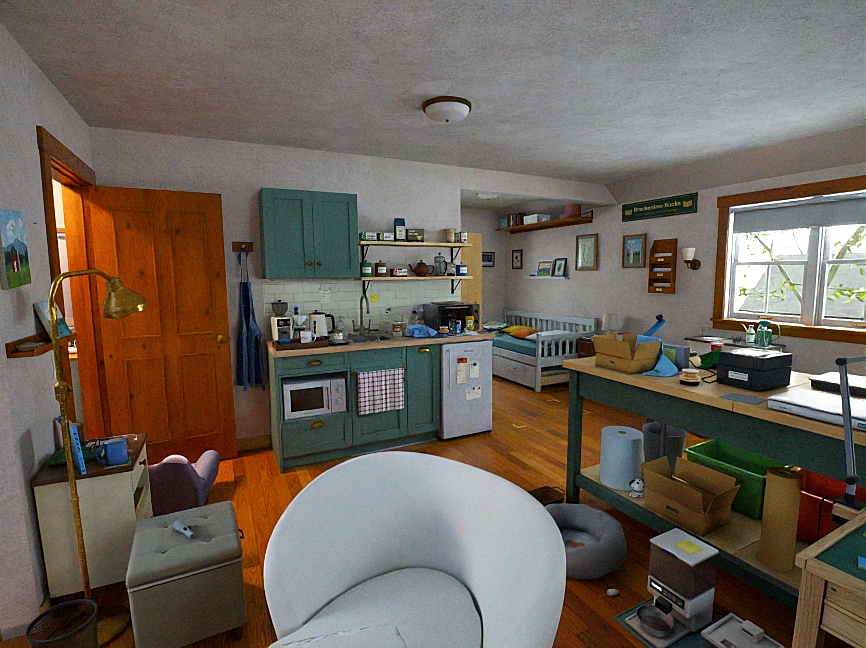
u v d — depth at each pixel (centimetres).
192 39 185.7
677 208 449.8
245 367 329.9
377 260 391.1
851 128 301.7
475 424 381.3
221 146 326.7
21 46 185.2
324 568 137.7
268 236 318.5
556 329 622.7
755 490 210.2
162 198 299.5
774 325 372.7
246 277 343.8
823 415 148.1
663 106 267.4
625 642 165.5
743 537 198.0
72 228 280.1
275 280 353.9
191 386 319.7
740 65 212.4
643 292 495.4
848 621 91.1
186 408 319.4
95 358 291.9
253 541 232.7
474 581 140.6
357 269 351.0
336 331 345.8
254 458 340.2
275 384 306.1
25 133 187.5
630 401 225.2
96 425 296.5
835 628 93.3
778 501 173.1
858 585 87.9
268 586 124.5
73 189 278.3
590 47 196.9
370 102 260.0
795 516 171.9
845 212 328.1
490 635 115.4
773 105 263.3
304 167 355.2
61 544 174.9
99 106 255.7
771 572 173.8
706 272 428.8
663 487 214.3
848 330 326.5
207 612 158.9
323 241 337.5
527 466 323.0
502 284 731.3
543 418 430.2
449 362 358.5
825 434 146.4
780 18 171.3
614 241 527.5
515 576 124.3
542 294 651.8
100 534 180.9
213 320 323.0
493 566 136.2
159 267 302.7
